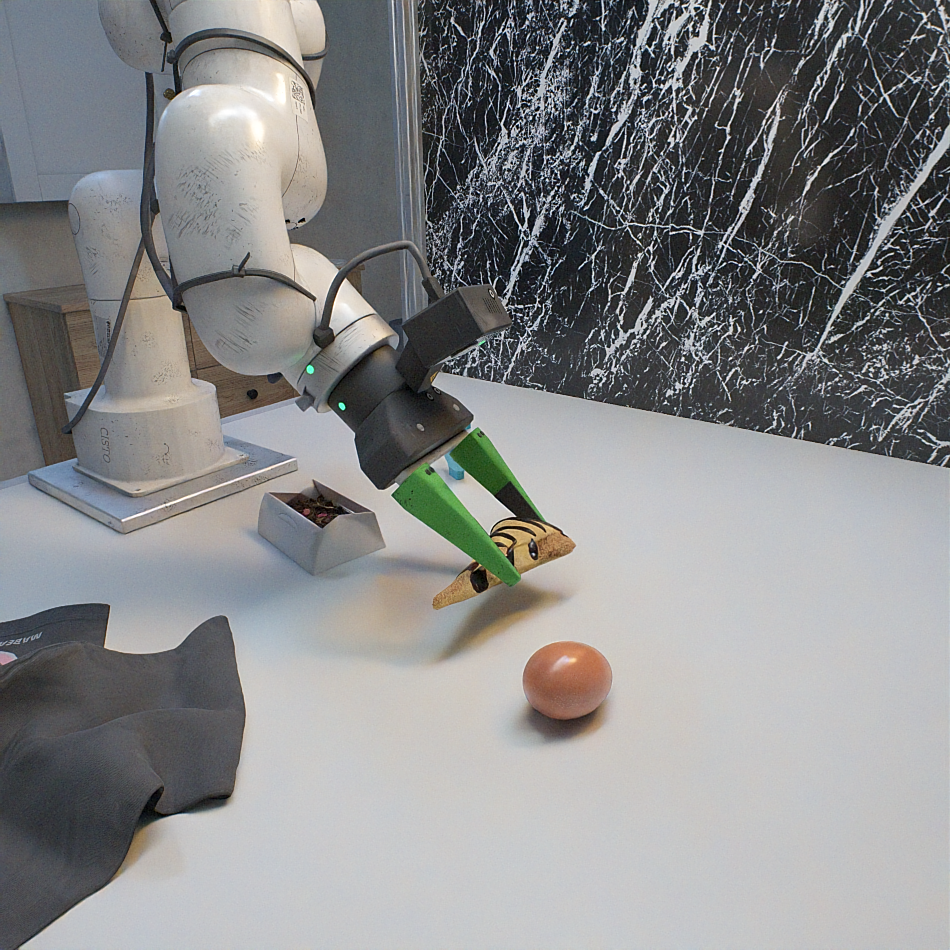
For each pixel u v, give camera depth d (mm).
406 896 319
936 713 421
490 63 961
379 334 495
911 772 380
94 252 654
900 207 728
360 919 309
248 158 427
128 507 670
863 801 363
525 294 1033
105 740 353
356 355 483
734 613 522
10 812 353
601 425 915
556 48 899
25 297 2166
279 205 444
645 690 446
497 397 1036
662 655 478
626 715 425
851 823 351
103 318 678
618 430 897
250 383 2556
